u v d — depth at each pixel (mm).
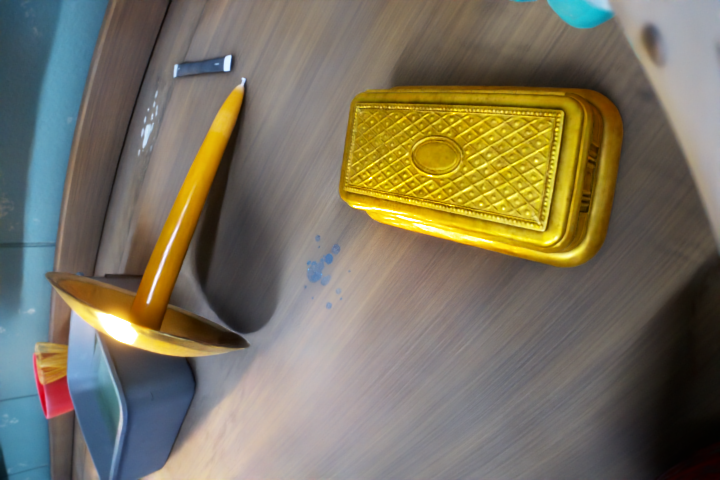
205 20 337
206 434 333
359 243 216
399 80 200
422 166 146
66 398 505
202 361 332
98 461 378
